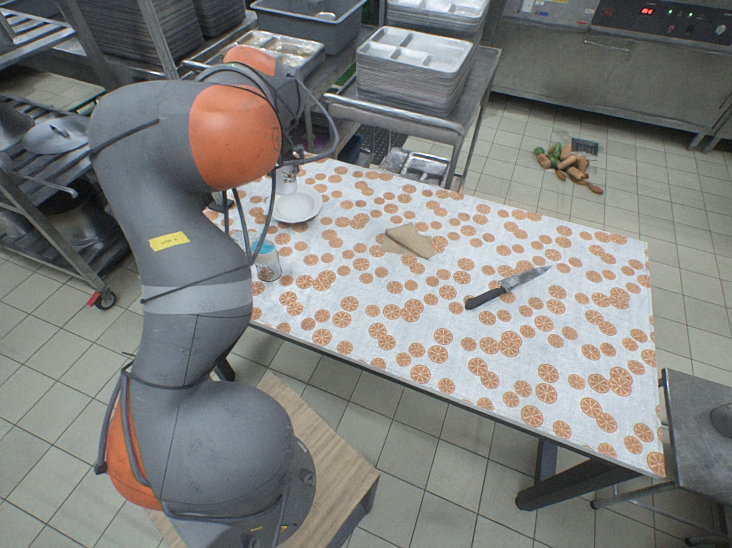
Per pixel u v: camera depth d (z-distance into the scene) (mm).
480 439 1532
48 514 1344
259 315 983
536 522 1364
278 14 1627
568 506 1397
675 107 2637
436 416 1583
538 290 1055
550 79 2774
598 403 864
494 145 2799
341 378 1674
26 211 1377
